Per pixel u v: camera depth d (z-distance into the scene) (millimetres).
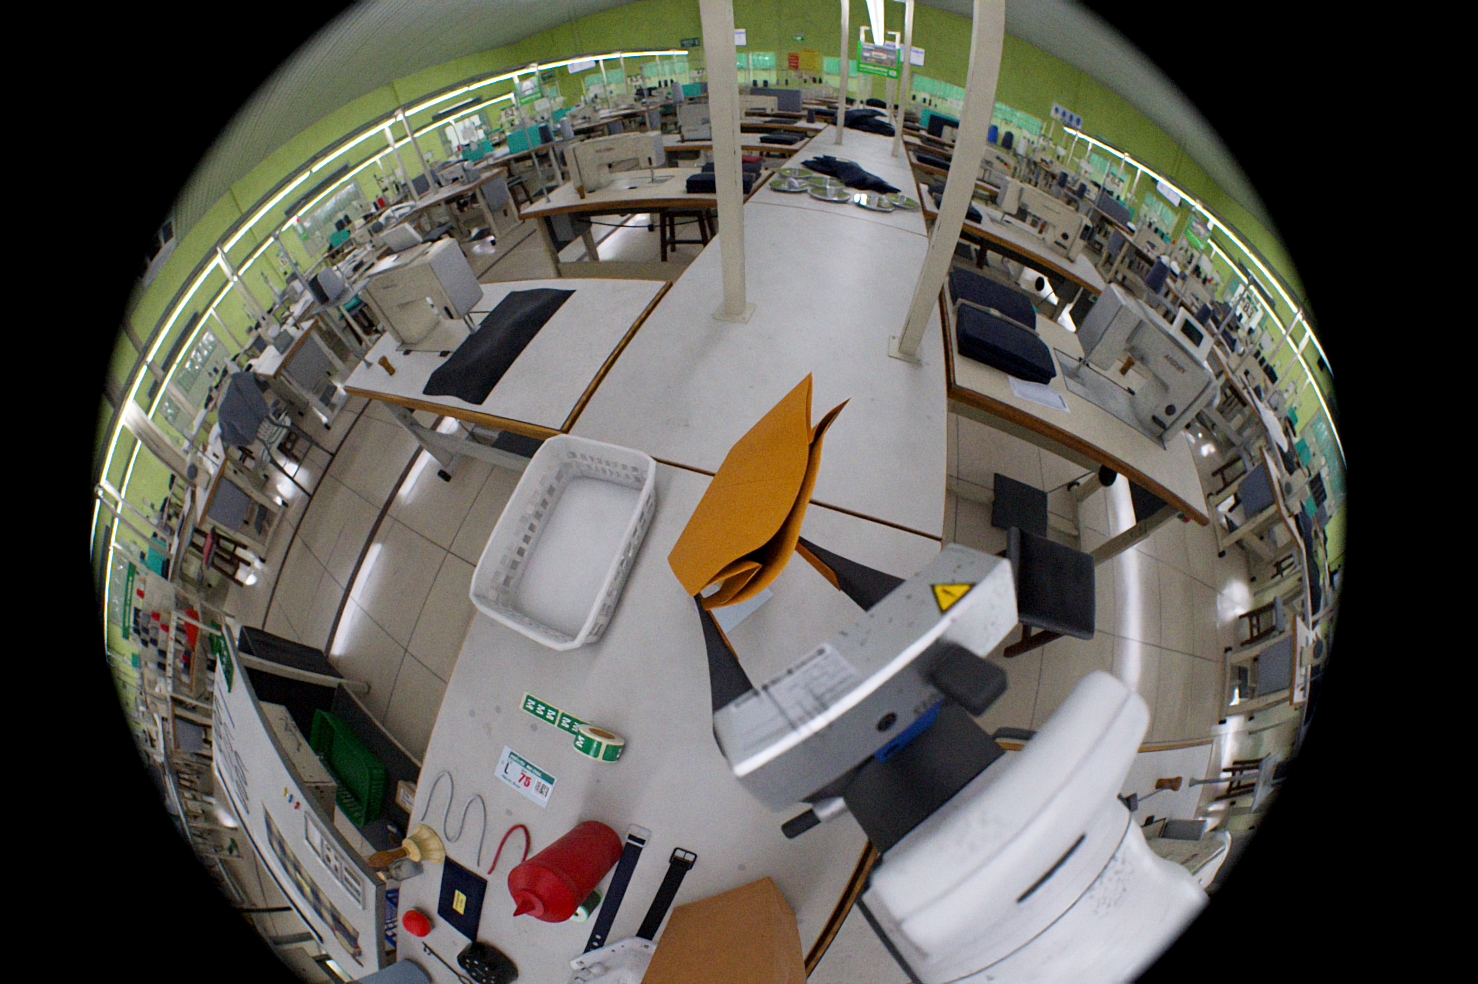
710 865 379
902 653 81
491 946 272
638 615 544
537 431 715
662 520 607
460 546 1445
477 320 936
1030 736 90
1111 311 490
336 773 792
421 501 1566
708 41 268
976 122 263
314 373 1646
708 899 349
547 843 391
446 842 372
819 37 4499
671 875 371
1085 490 1223
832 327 788
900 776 95
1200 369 372
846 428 663
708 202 1210
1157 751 304
